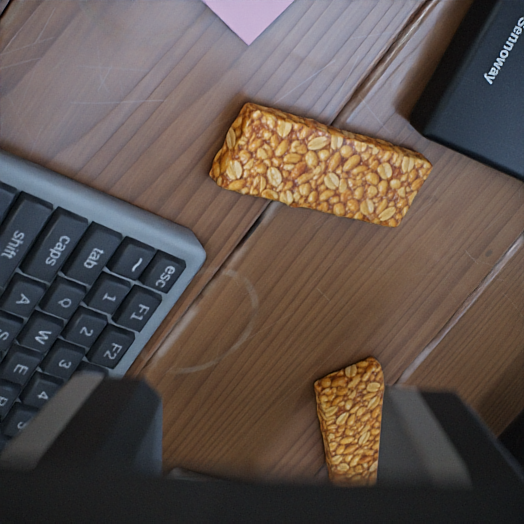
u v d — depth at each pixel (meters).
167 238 0.483
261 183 0.493
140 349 0.516
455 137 0.514
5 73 0.420
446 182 0.564
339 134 0.498
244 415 0.609
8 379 0.488
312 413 0.634
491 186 0.581
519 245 0.624
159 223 0.486
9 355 0.484
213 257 0.527
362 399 0.623
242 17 0.440
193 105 0.468
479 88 0.502
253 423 0.617
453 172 0.562
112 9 0.423
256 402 0.607
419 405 0.093
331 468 0.657
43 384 0.498
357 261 0.572
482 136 0.516
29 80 0.427
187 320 0.546
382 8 0.479
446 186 0.566
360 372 0.612
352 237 0.559
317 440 0.653
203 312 0.546
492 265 0.623
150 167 0.479
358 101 0.507
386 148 0.516
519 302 0.657
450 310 0.631
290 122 0.480
